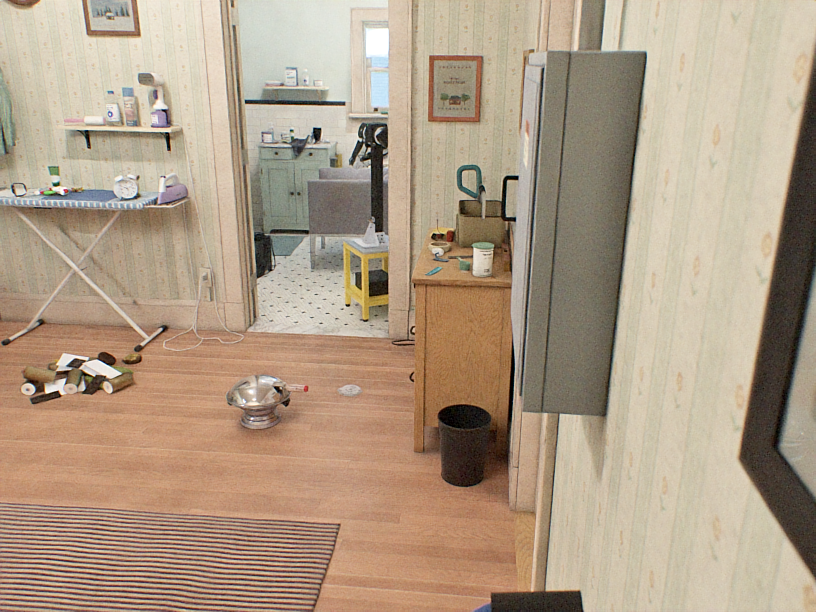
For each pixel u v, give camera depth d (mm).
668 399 646
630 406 799
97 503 2715
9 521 2600
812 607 367
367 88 6707
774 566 413
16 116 4133
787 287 367
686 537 578
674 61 678
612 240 866
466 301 2829
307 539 2503
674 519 613
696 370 568
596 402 937
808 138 347
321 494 2774
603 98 814
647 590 696
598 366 921
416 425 3028
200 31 3844
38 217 4324
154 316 4437
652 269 725
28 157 4206
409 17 3708
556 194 855
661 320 681
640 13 841
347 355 4070
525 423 2555
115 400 3521
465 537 2533
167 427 3268
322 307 4851
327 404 3493
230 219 4179
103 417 3356
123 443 3132
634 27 872
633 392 787
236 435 3202
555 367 928
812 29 395
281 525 2574
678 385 616
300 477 2885
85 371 3696
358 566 2386
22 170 4237
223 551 2446
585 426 1110
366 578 2331
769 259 436
